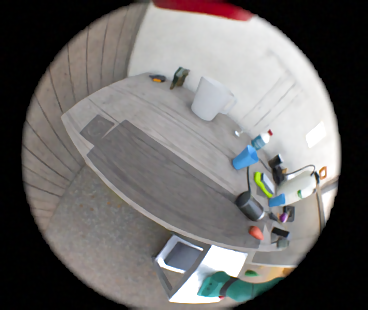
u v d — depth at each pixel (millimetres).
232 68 392
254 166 473
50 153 309
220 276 231
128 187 233
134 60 551
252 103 483
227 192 332
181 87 578
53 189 379
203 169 340
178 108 446
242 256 354
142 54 495
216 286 171
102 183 870
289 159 527
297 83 192
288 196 367
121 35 255
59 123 318
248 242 253
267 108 441
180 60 478
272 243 268
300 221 362
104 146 251
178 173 301
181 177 299
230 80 456
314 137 267
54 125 278
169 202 253
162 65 543
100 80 464
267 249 248
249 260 577
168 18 213
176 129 379
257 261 477
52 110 213
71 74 204
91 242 487
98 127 266
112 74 524
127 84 423
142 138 311
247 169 429
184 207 260
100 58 305
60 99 237
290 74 191
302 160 433
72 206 568
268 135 426
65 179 550
